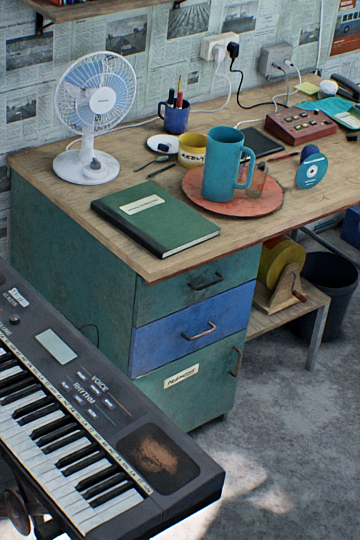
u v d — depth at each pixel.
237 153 2.688
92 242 2.651
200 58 3.194
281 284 3.142
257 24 3.284
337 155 3.080
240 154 2.707
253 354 3.498
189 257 2.537
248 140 3.083
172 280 2.604
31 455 1.924
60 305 2.913
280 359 3.490
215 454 3.078
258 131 3.137
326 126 3.165
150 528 1.835
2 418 1.999
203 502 1.912
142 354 2.690
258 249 2.786
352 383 3.421
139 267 2.492
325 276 3.643
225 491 2.956
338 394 3.366
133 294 2.565
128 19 2.916
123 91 2.679
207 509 2.892
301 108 3.204
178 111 3.033
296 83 3.502
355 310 3.774
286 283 3.158
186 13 3.053
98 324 2.764
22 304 2.268
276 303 3.182
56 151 2.926
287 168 2.979
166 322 2.684
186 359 2.841
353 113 3.331
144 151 2.979
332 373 3.455
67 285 2.840
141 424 1.987
